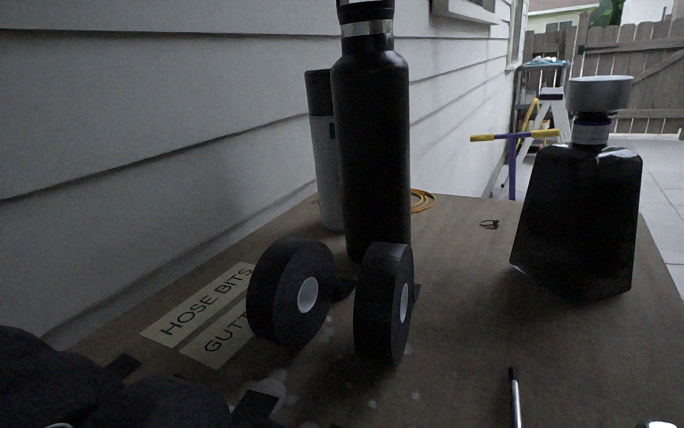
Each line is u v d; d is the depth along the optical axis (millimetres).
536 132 1415
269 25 489
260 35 490
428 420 220
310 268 278
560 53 4090
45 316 299
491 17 1726
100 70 320
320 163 440
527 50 4124
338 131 337
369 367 262
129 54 341
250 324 259
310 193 639
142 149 355
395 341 237
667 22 3571
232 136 467
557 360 253
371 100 307
